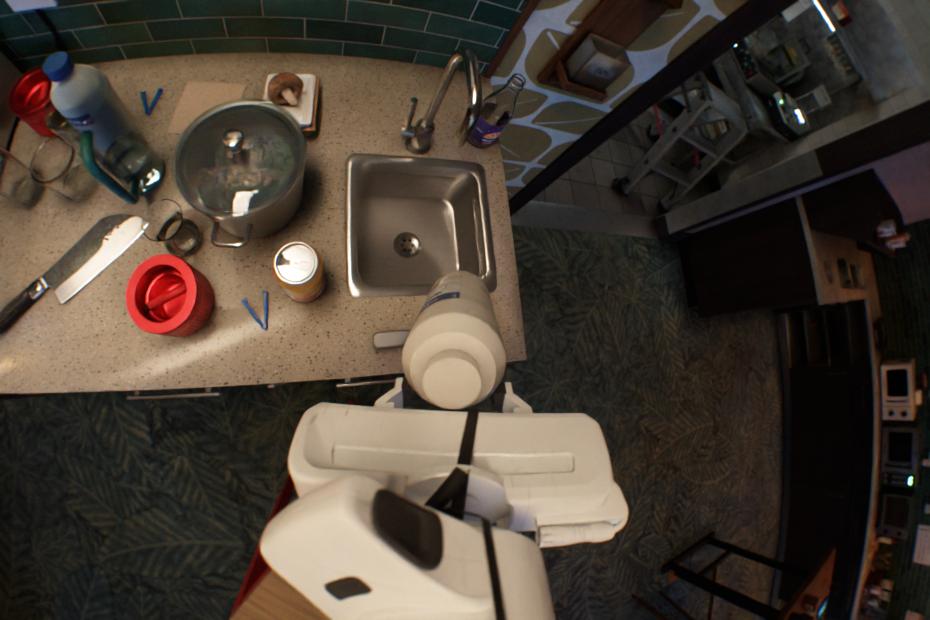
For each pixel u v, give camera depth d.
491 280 0.633
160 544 0.960
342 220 0.550
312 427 0.198
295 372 0.494
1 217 0.310
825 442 2.201
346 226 0.550
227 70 0.494
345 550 0.096
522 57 0.657
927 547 1.456
